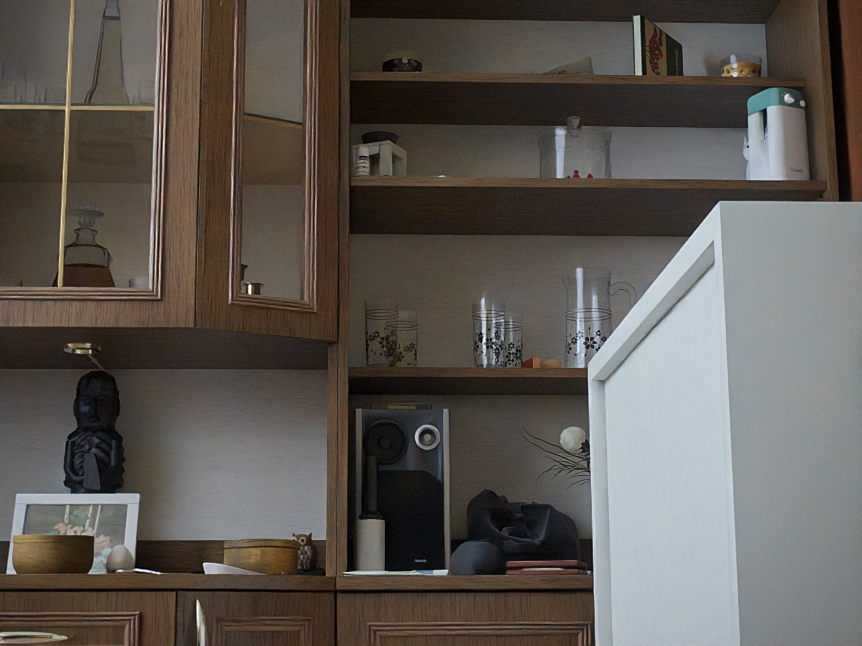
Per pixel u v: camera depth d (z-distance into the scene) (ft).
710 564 4.390
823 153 8.854
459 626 7.588
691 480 4.653
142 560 9.153
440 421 8.767
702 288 4.504
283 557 8.360
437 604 7.614
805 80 9.212
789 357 3.957
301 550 8.928
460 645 7.579
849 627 3.820
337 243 8.532
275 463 9.354
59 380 9.387
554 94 9.313
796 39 9.402
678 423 4.851
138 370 9.426
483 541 7.849
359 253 9.655
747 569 3.840
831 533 3.867
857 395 3.943
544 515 8.863
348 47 8.763
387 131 9.831
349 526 9.300
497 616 7.618
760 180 8.763
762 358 3.953
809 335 3.971
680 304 4.824
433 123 9.830
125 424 9.354
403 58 9.419
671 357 4.966
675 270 4.616
